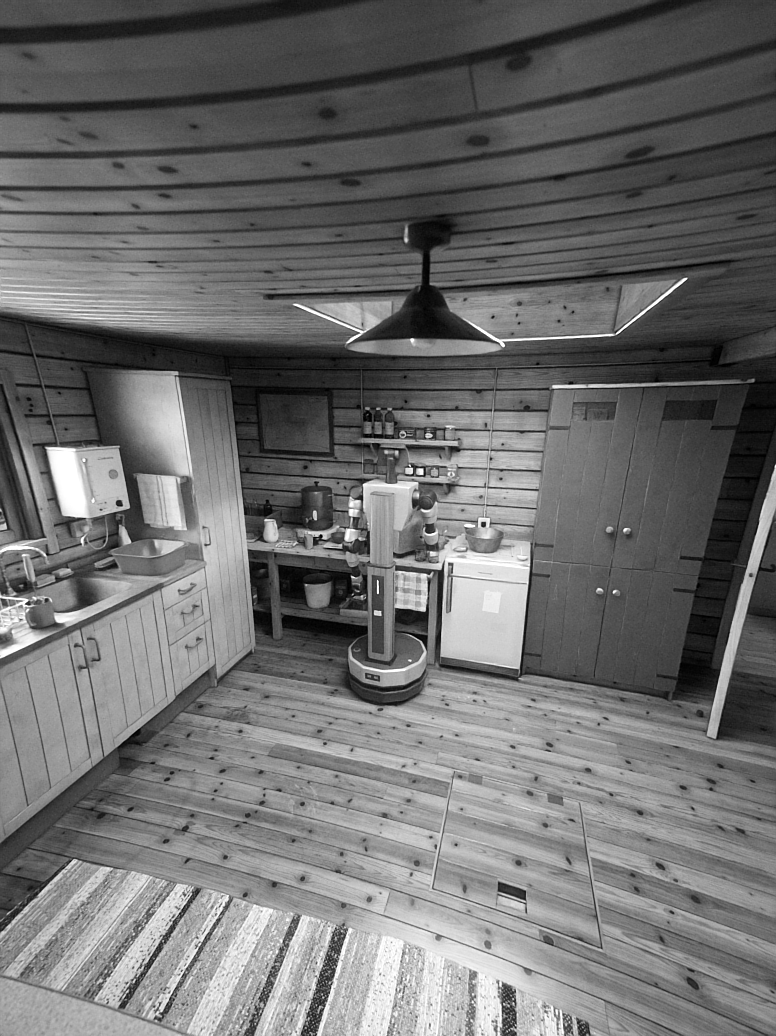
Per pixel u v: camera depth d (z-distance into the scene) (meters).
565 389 2.691
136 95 0.541
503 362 3.233
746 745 2.729
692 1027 1.590
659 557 2.800
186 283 1.346
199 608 2.846
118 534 2.948
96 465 2.523
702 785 2.439
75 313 2.032
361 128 0.568
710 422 2.543
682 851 2.101
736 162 0.682
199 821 2.175
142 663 2.471
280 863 1.987
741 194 0.784
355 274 1.171
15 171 0.754
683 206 0.808
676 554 2.772
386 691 2.888
